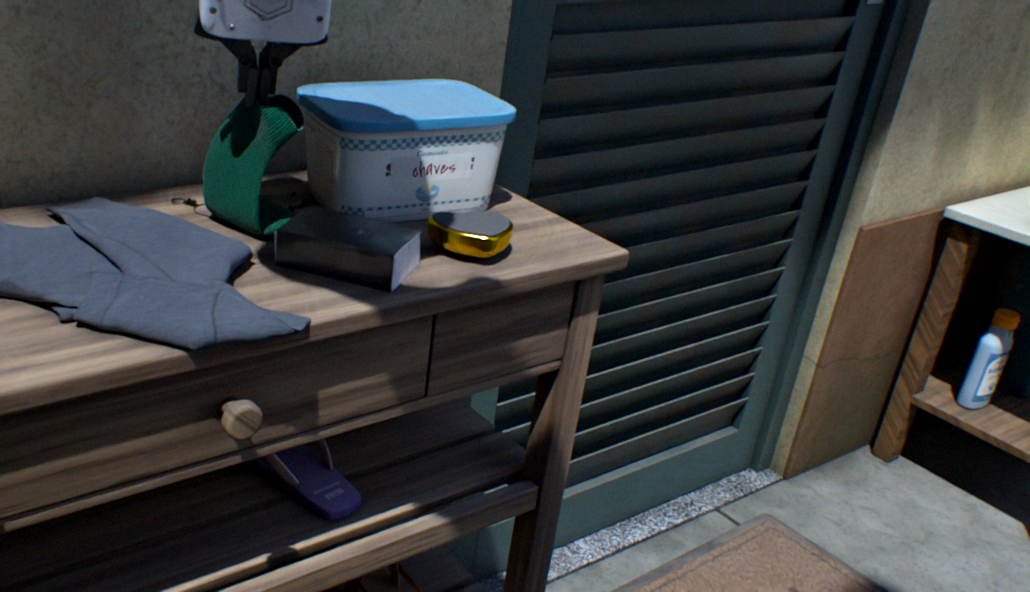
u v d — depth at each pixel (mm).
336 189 925
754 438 2004
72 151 931
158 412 726
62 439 691
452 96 985
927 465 2120
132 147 962
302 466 1012
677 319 1716
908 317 2025
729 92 1541
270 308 766
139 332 698
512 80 1259
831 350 1902
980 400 1994
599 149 1431
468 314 868
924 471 2098
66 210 852
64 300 718
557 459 1027
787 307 1864
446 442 1097
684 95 1481
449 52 1126
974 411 2000
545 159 1348
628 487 1815
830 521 1915
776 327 1872
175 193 971
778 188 1685
